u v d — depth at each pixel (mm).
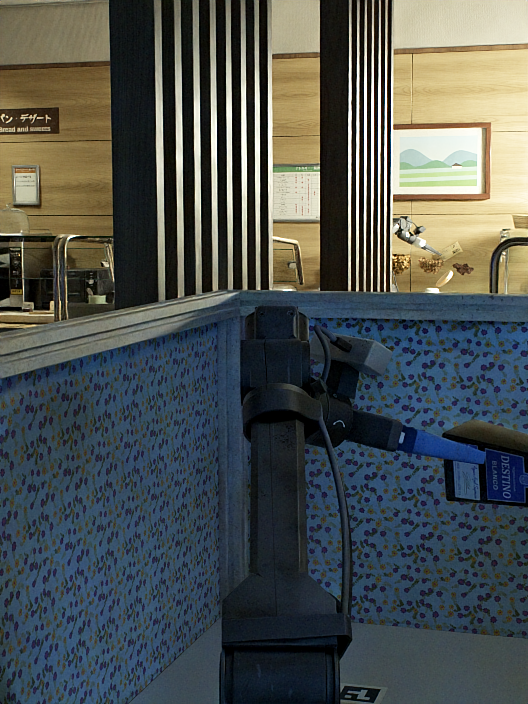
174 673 1904
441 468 2060
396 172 6875
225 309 2036
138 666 1823
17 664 1473
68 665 1603
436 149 6799
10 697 1459
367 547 2112
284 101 7023
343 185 3656
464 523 2058
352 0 3694
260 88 2868
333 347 1166
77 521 1616
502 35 6647
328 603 897
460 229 6822
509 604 2051
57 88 7406
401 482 2082
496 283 2612
